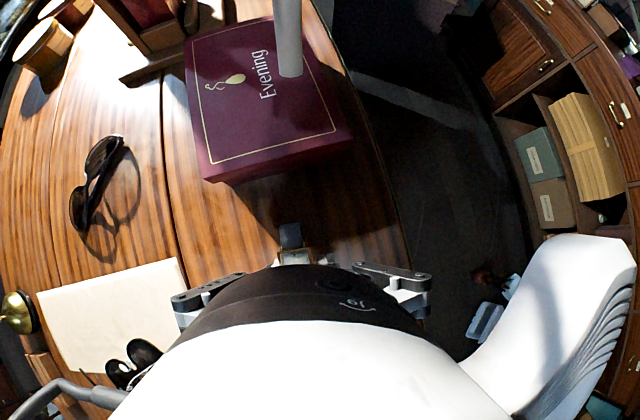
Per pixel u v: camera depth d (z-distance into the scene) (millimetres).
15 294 212
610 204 729
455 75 1248
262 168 206
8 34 513
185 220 247
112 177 252
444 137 1207
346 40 1000
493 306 1105
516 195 1154
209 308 57
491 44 875
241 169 192
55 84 271
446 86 1238
